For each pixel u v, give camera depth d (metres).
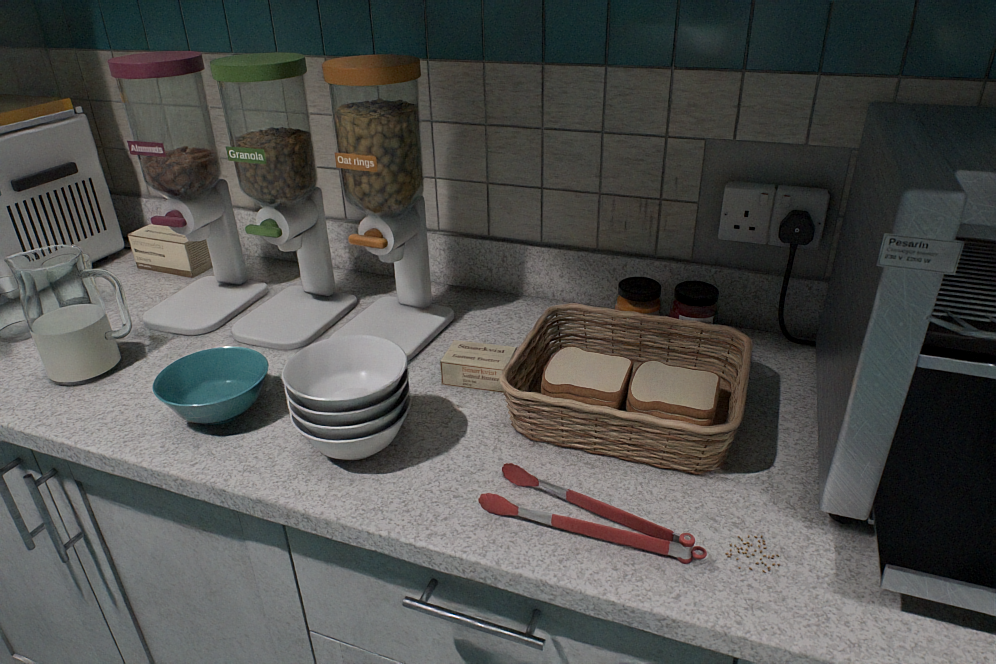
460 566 0.746
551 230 1.216
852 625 0.652
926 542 0.680
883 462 0.688
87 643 1.305
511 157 1.181
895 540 0.683
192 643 1.146
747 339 0.963
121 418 0.970
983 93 0.904
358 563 0.863
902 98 0.939
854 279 0.759
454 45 1.127
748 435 0.907
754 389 1.000
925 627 0.648
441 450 0.894
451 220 1.279
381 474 0.856
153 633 1.182
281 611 0.981
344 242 1.374
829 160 1.009
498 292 1.297
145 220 1.546
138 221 1.555
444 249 1.298
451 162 1.225
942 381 0.813
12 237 1.255
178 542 1.012
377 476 0.853
